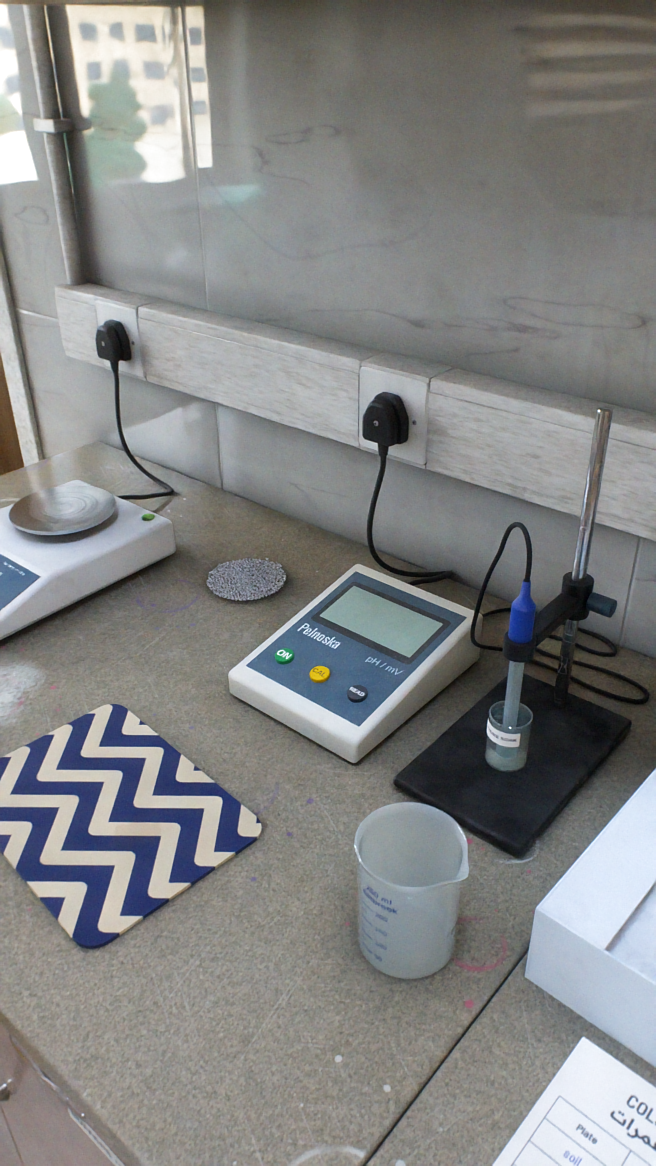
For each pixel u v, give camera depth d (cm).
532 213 80.3
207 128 101.2
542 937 57.2
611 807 73.3
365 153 89.0
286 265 101.8
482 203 83.0
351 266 95.9
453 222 85.8
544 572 95.7
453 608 88.1
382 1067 55.0
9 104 122.6
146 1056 55.8
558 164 77.0
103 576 101.0
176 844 70.0
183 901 65.8
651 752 78.8
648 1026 53.7
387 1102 53.2
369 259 94.0
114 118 110.3
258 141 97.2
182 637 94.9
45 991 59.7
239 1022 57.6
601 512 82.9
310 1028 57.2
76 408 143.0
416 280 91.2
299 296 102.4
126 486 127.3
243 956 61.8
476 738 78.8
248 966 61.1
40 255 132.3
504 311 86.1
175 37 98.8
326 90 89.0
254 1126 52.1
